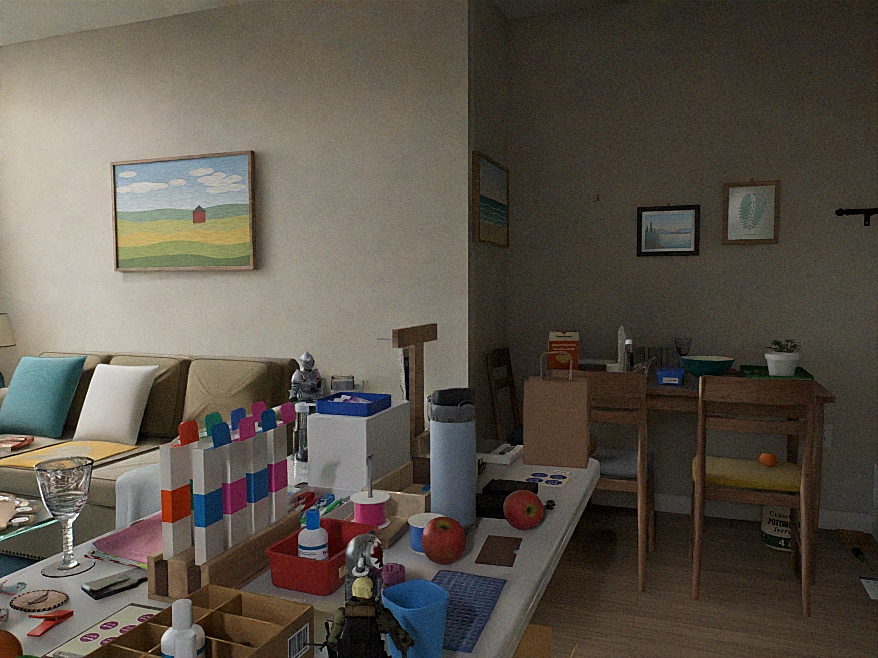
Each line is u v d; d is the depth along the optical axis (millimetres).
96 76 3826
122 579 1001
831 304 3239
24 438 3240
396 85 3203
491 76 3434
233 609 824
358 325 3350
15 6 3495
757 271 3341
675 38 3406
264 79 3449
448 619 887
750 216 3325
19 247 4113
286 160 3434
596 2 3474
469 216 3142
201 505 931
